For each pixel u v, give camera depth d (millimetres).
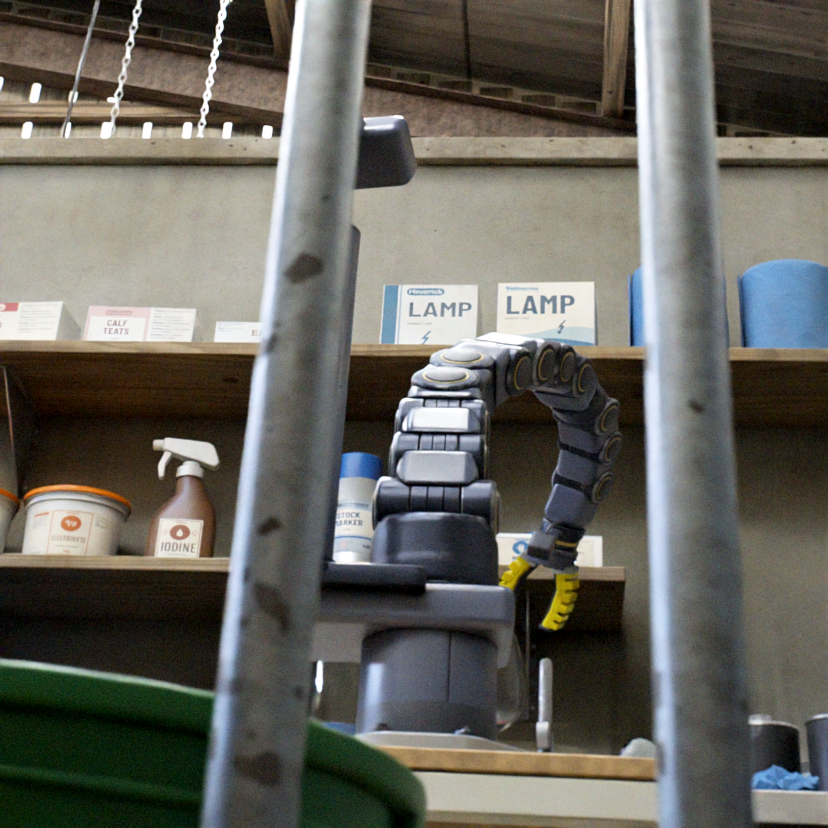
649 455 465
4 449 2883
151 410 2868
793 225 3028
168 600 2612
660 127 521
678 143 515
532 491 2773
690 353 474
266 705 427
